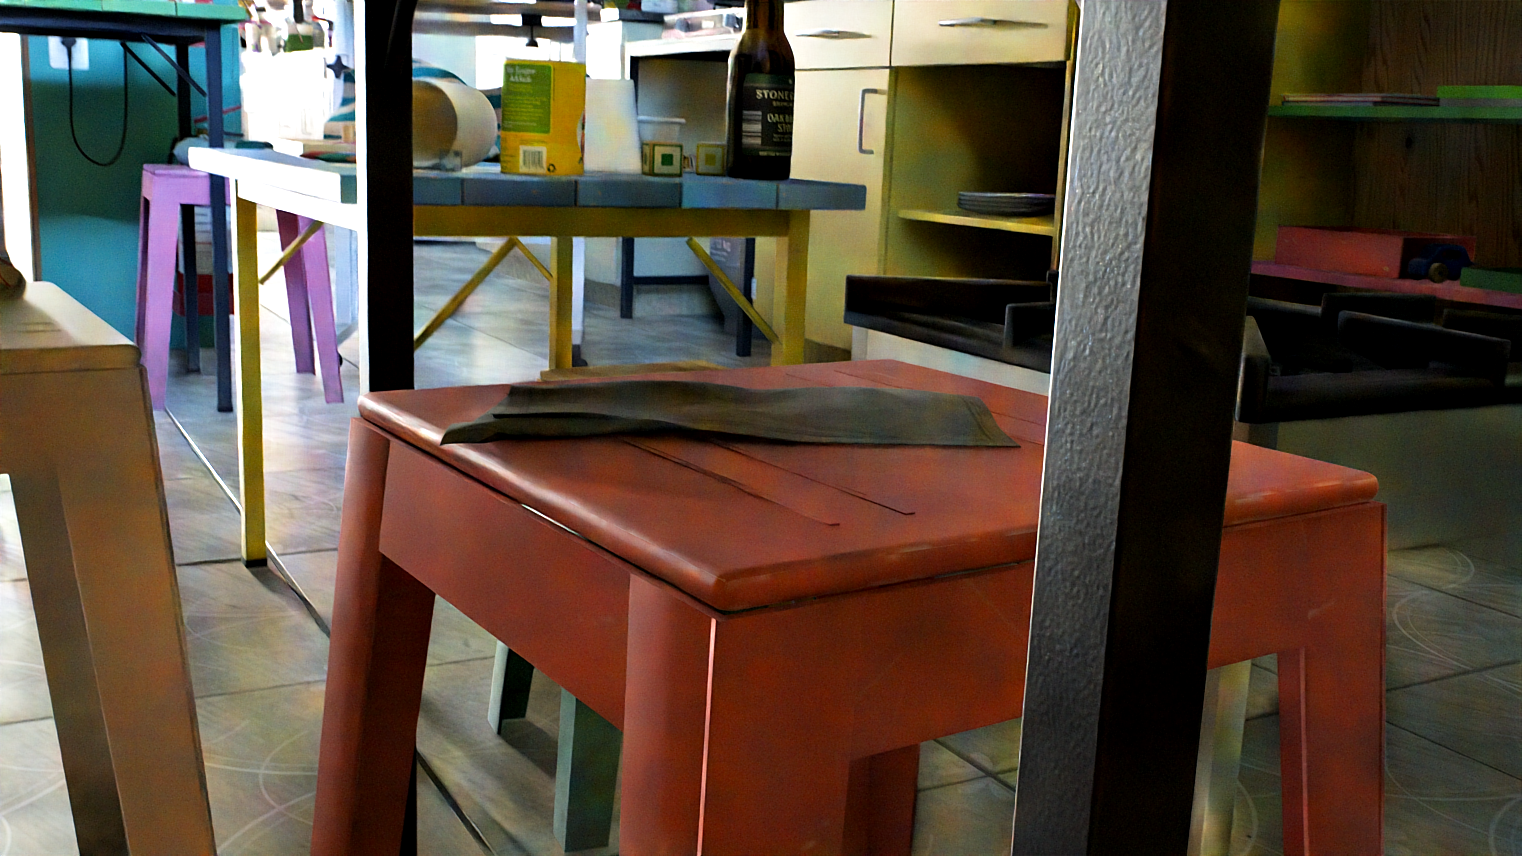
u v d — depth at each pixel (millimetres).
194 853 779
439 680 1510
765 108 1427
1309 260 2585
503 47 5167
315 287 2886
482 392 644
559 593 472
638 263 4446
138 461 741
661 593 419
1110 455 261
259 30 9230
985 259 3293
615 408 602
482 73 5383
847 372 736
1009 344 1190
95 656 741
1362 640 560
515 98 1291
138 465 741
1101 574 265
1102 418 263
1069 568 273
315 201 1429
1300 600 535
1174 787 279
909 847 856
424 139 1421
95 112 3316
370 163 769
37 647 1555
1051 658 280
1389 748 1436
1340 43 2718
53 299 889
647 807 425
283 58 8233
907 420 594
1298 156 2724
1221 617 511
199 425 2676
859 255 3230
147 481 744
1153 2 245
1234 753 1045
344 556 645
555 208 1330
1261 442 995
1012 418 635
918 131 3140
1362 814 573
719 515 455
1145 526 262
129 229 3398
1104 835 273
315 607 1721
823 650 414
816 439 564
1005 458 555
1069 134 2641
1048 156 3320
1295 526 529
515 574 500
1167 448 260
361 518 627
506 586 506
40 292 919
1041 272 3377
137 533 745
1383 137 2728
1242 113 253
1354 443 1041
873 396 613
